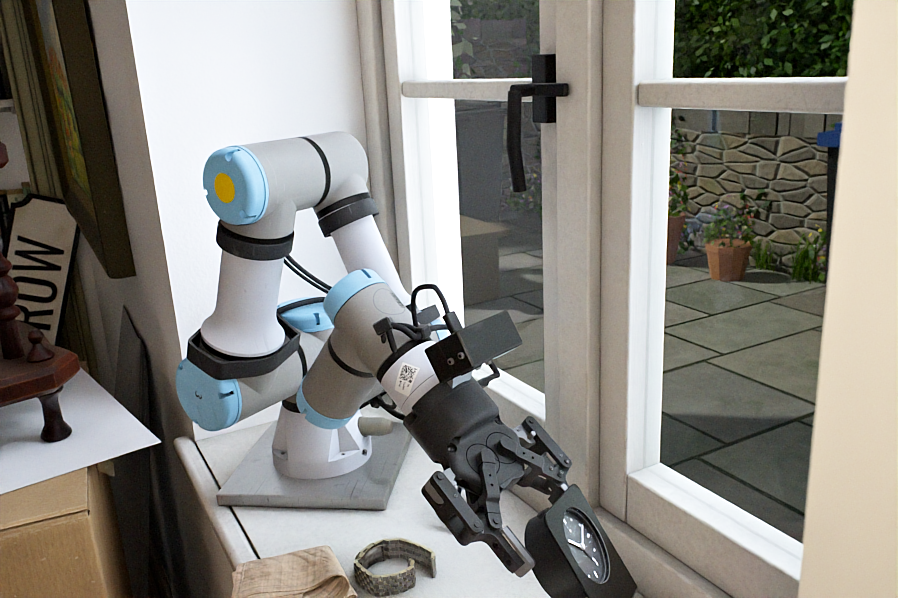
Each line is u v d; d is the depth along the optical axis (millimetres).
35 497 906
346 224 834
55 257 2334
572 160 740
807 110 536
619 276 733
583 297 764
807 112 538
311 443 977
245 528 914
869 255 171
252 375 855
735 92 585
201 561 1346
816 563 199
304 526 912
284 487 967
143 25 981
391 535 887
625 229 714
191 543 1430
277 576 792
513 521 902
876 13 160
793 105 544
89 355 2471
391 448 1051
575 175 740
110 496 1334
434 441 670
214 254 1091
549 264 829
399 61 1054
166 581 2082
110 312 2117
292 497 947
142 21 980
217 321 844
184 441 1138
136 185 1192
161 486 1744
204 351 839
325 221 842
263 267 808
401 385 691
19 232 2291
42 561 879
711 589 695
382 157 1123
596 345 778
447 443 664
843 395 183
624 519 797
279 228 789
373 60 1085
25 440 1048
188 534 1446
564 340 806
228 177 748
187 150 1041
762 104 566
